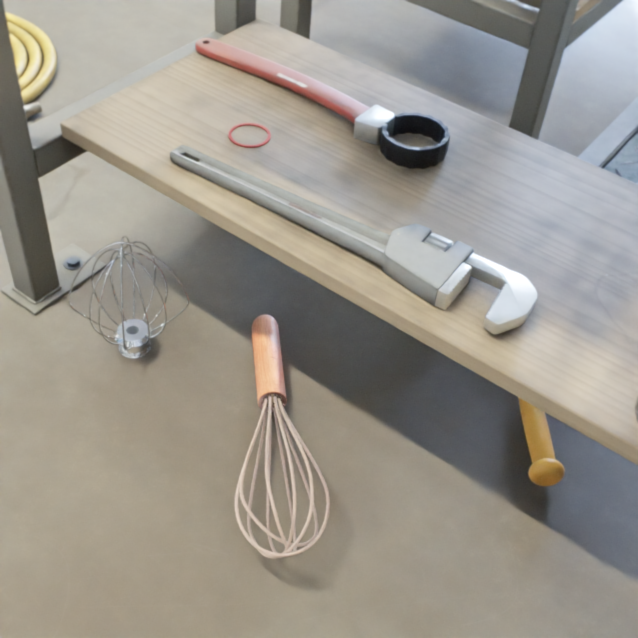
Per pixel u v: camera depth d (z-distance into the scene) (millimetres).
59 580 778
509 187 869
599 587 809
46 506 829
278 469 876
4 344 966
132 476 858
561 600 797
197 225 1129
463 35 1537
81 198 1152
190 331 999
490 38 1536
